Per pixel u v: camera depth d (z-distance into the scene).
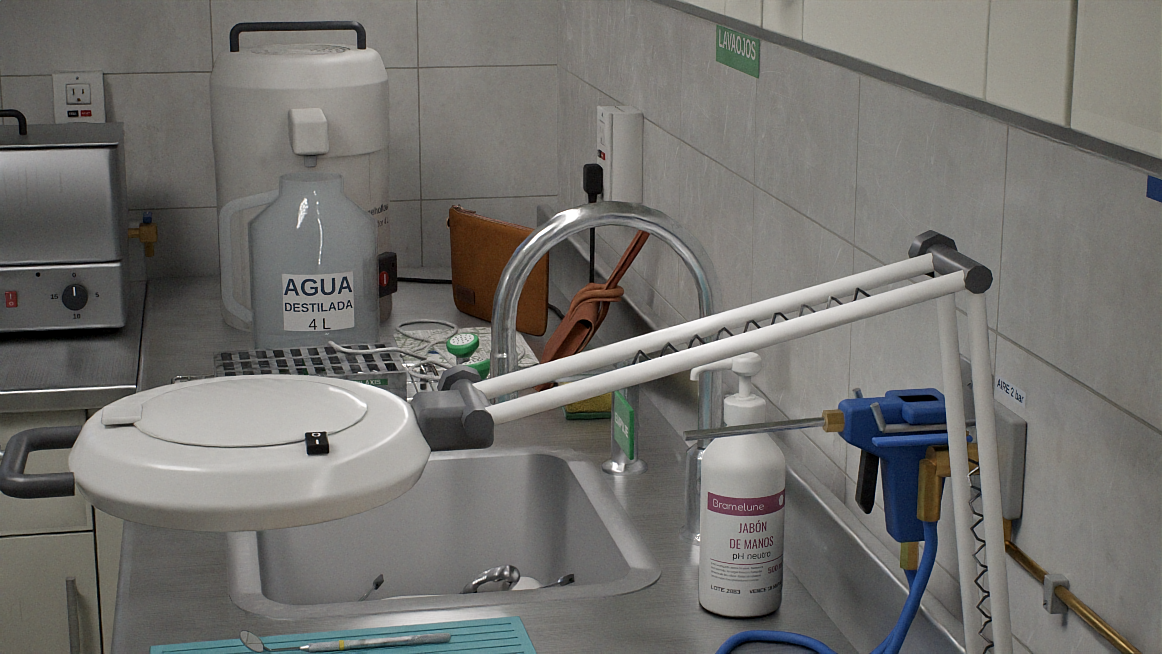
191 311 2.655
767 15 0.788
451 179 2.928
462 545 2.035
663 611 1.622
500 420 1.001
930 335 1.449
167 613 1.617
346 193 2.500
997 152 1.311
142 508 0.927
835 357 1.673
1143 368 1.119
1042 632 1.275
